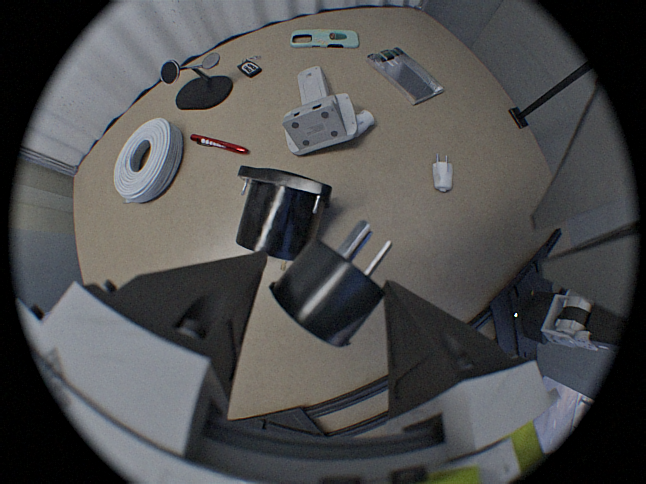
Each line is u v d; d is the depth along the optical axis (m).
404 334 0.071
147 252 0.339
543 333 0.232
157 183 0.311
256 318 0.334
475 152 0.364
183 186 0.350
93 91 0.225
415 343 0.063
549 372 0.954
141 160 0.354
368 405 0.323
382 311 0.338
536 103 0.281
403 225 0.349
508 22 0.430
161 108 0.365
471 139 0.366
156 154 0.297
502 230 0.352
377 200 0.352
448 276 0.344
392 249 0.346
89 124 0.290
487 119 0.373
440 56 0.387
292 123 0.288
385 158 0.358
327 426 0.317
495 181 0.360
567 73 0.334
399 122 0.365
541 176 0.367
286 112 0.363
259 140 0.358
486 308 0.334
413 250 0.346
